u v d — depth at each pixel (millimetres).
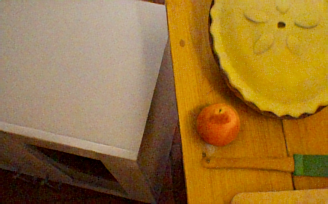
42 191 1700
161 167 1523
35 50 1027
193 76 848
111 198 1683
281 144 802
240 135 810
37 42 1033
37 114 983
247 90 765
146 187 1284
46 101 991
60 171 1463
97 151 952
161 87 1094
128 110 977
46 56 1022
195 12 889
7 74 1013
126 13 1045
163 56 1017
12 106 990
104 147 954
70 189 1698
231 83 771
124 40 1025
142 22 1036
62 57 1019
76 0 1060
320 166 777
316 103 753
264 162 784
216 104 771
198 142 809
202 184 786
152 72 1000
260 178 785
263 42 764
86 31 1036
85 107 983
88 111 980
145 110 975
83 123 973
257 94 762
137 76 999
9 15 1056
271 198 753
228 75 776
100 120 973
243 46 774
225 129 751
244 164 784
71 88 997
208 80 844
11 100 995
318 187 777
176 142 1739
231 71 777
